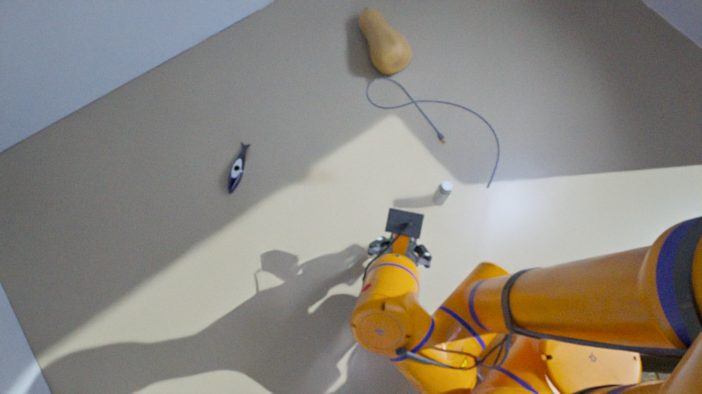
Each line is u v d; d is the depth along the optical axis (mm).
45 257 1030
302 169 1112
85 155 1124
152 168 1112
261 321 980
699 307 267
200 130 1151
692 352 204
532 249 1041
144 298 997
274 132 1150
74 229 1054
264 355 955
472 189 1094
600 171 1113
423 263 868
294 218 1066
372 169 1113
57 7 930
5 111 1044
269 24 1276
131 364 947
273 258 1031
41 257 1030
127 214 1068
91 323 977
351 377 940
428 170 1112
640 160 1124
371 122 1161
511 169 1114
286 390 930
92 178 1102
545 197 1088
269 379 938
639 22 1283
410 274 740
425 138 1145
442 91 1196
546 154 1130
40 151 1128
